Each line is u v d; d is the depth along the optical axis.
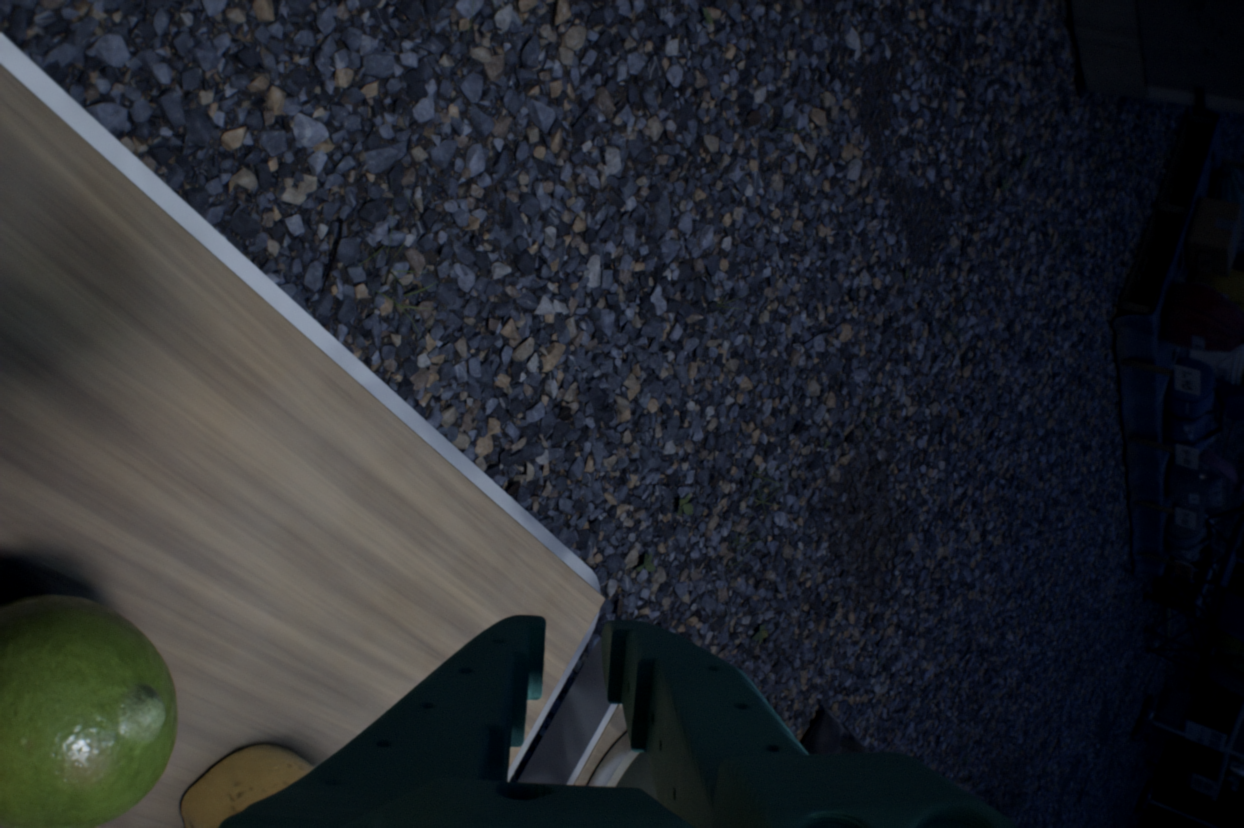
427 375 1.340
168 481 0.275
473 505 0.365
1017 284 2.851
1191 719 8.523
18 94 0.217
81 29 0.900
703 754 0.113
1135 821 10.543
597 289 1.541
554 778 0.464
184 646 0.293
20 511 0.246
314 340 0.299
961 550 3.111
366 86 1.154
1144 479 4.701
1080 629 4.835
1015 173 2.637
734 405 1.916
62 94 0.225
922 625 3.031
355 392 0.314
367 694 0.352
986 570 3.362
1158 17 2.475
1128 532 5.132
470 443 1.446
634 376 1.673
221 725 0.310
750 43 1.656
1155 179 3.814
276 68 1.067
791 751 0.114
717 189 1.699
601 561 1.749
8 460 0.240
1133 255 3.801
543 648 0.148
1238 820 11.913
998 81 2.410
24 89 0.217
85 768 0.210
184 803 0.304
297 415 0.300
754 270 1.848
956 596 3.199
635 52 1.461
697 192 1.657
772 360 1.963
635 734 0.140
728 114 1.663
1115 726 6.866
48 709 0.207
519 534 0.388
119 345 0.254
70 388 0.247
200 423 0.277
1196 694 8.342
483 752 0.112
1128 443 4.457
